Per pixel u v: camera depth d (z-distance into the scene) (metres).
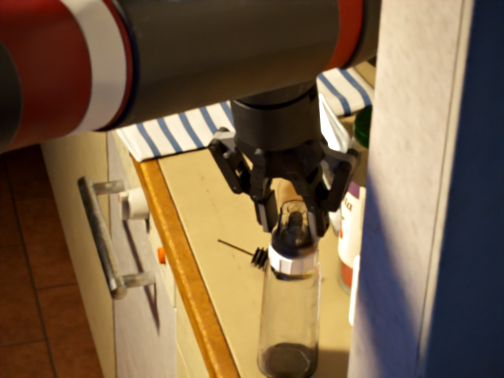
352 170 1.242
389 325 0.863
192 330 1.616
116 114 0.849
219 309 1.481
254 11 0.900
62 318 2.802
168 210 1.611
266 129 1.201
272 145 1.212
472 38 0.686
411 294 0.817
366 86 1.802
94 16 0.823
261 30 0.903
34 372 2.679
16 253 2.957
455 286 0.782
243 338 1.447
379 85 0.821
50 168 2.935
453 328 0.801
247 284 1.514
